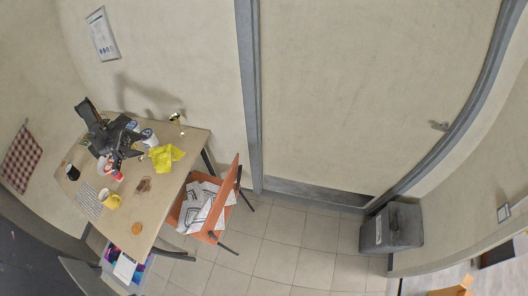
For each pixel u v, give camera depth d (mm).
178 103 872
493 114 272
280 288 990
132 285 625
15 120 339
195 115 910
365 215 1296
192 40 572
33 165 538
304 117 794
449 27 257
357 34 452
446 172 646
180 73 711
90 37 615
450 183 625
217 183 1068
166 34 568
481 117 336
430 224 707
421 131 615
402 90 527
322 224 1287
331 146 883
